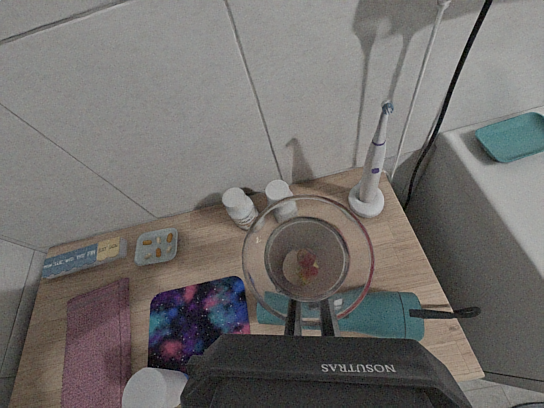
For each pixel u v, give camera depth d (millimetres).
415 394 100
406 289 453
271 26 310
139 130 404
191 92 364
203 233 584
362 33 335
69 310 547
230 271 530
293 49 337
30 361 526
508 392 950
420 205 705
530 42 389
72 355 504
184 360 467
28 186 465
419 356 114
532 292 411
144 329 511
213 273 536
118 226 630
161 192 545
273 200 476
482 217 478
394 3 311
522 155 460
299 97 402
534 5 342
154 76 337
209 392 115
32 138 383
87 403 460
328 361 115
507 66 419
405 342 123
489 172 468
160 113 384
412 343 122
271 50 334
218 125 422
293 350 122
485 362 594
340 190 566
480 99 472
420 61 385
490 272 496
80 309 542
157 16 282
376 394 101
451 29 351
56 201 512
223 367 115
